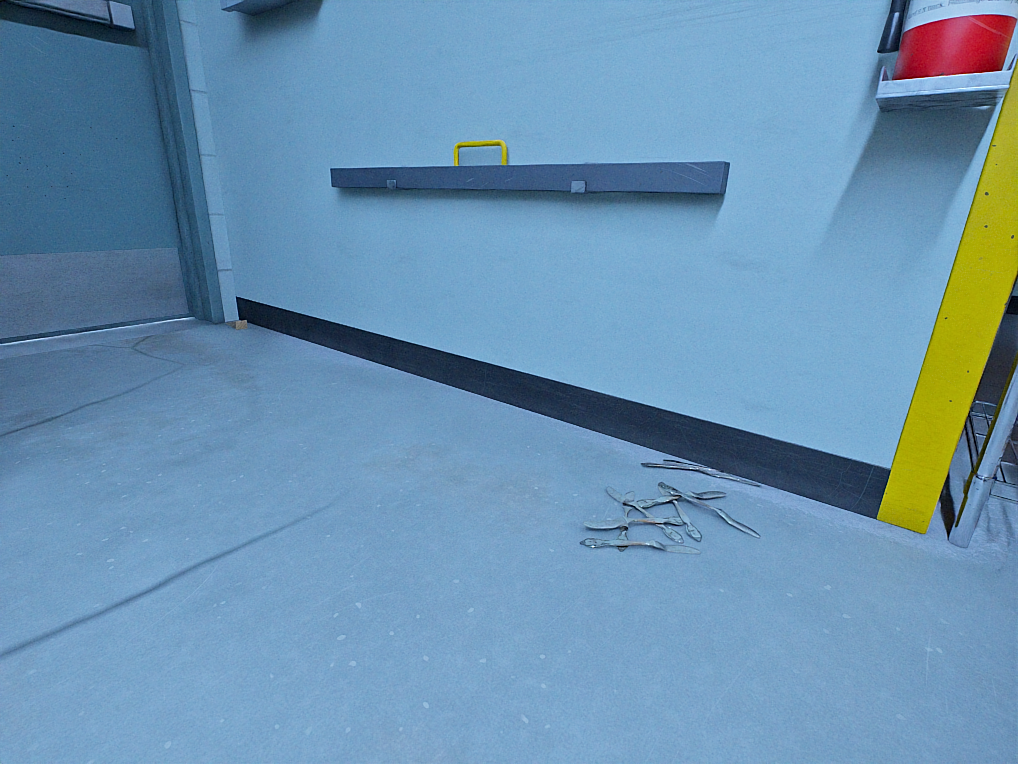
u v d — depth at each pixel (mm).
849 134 764
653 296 1007
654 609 657
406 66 1241
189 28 1734
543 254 1136
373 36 1282
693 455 1031
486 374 1321
